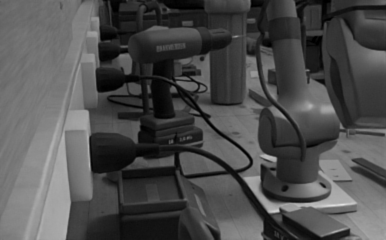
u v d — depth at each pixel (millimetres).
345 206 860
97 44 1225
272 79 1716
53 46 582
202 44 1120
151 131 1128
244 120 1356
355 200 906
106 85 953
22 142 355
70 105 653
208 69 1970
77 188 573
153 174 857
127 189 813
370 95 607
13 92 334
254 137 1229
